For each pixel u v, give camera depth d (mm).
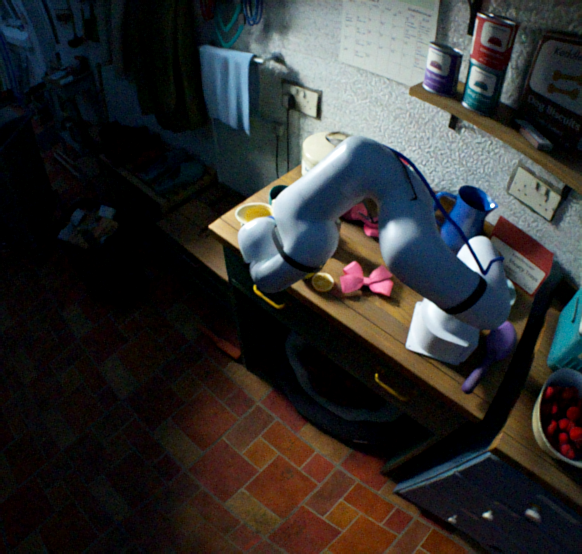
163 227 1602
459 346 674
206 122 1552
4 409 1401
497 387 677
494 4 549
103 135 1750
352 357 907
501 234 830
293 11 937
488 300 462
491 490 699
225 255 1083
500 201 879
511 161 783
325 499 1280
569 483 509
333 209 506
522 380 709
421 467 1170
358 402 1389
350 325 788
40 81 3389
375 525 1183
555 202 726
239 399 1575
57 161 2846
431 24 684
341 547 1123
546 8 496
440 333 687
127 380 1606
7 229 1925
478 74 558
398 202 461
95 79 2189
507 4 533
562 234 763
